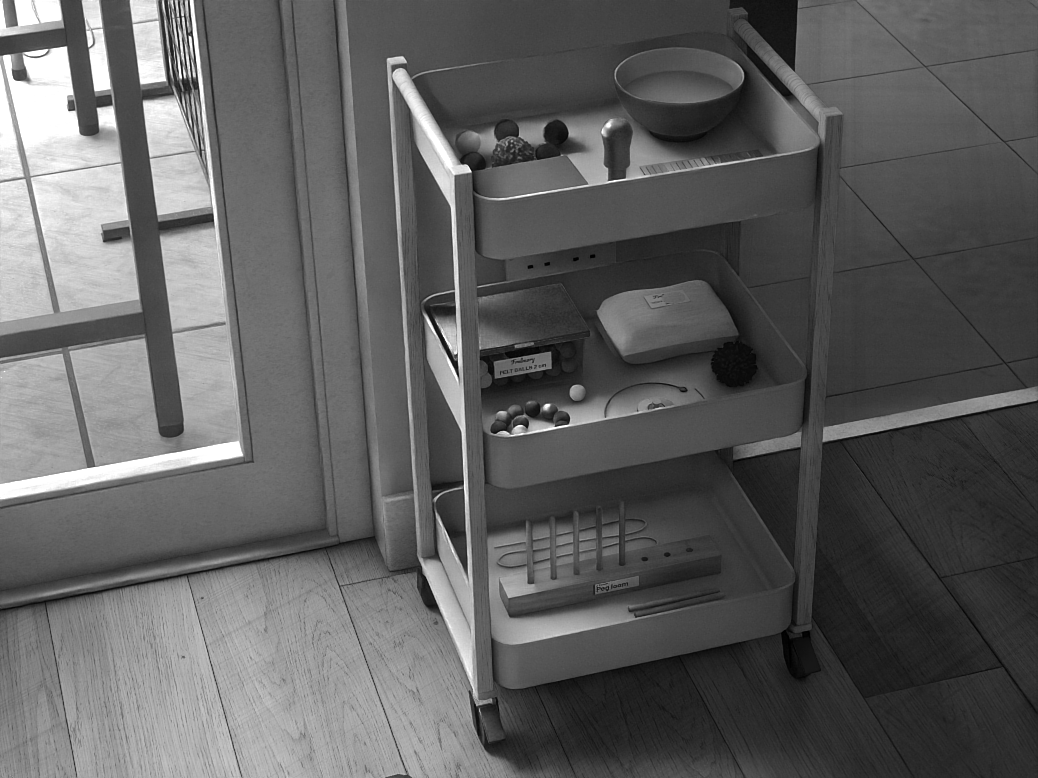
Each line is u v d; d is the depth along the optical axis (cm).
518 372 260.6
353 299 282.0
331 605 290.8
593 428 245.3
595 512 291.9
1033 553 296.2
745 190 234.2
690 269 276.8
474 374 238.4
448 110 255.3
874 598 289.2
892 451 316.8
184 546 298.2
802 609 270.8
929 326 344.7
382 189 266.6
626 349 264.1
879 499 307.3
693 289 270.3
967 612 286.3
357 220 270.8
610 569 276.7
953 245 365.5
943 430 320.8
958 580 291.8
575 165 247.4
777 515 304.8
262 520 299.5
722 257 273.9
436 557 285.2
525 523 290.2
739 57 254.9
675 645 266.3
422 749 267.3
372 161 264.2
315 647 283.8
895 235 368.7
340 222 275.5
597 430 245.6
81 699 276.4
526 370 260.8
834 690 274.4
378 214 268.3
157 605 291.7
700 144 250.9
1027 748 264.7
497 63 253.8
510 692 275.6
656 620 263.3
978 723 268.6
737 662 279.3
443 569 283.1
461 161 243.7
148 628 287.7
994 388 329.7
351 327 284.1
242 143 268.8
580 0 260.6
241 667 280.8
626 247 281.1
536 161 239.6
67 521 290.7
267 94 266.2
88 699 276.3
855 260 362.1
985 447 317.0
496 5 257.9
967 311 348.1
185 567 296.5
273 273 279.6
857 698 273.0
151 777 264.3
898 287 354.6
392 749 267.5
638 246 281.5
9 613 291.0
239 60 262.8
